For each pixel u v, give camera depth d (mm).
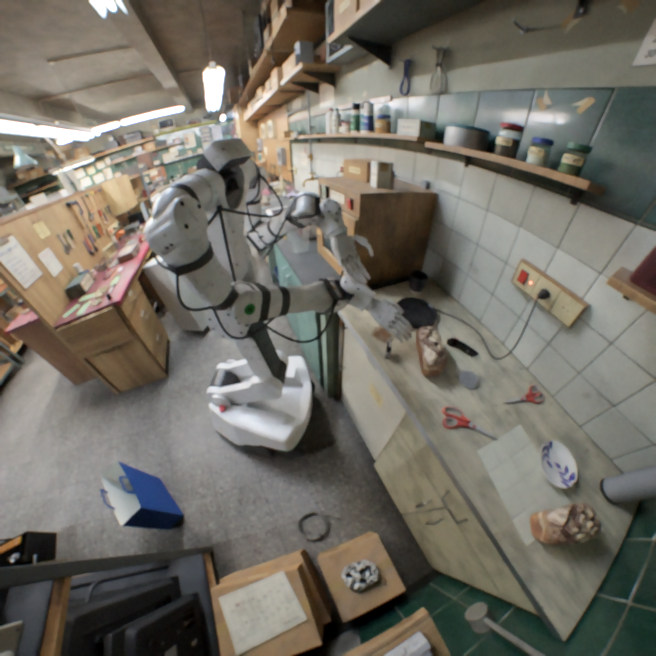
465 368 757
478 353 766
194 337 2096
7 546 571
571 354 541
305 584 655
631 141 254
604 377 444
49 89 1496
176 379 1751
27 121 913
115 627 355
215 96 2297
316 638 475
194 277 440
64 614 222
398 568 845
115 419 1435
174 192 345
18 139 2329
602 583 248
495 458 520
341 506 1123
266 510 1101
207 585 731
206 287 468
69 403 1485
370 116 910
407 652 200
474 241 817
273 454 1295
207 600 681
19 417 1310
